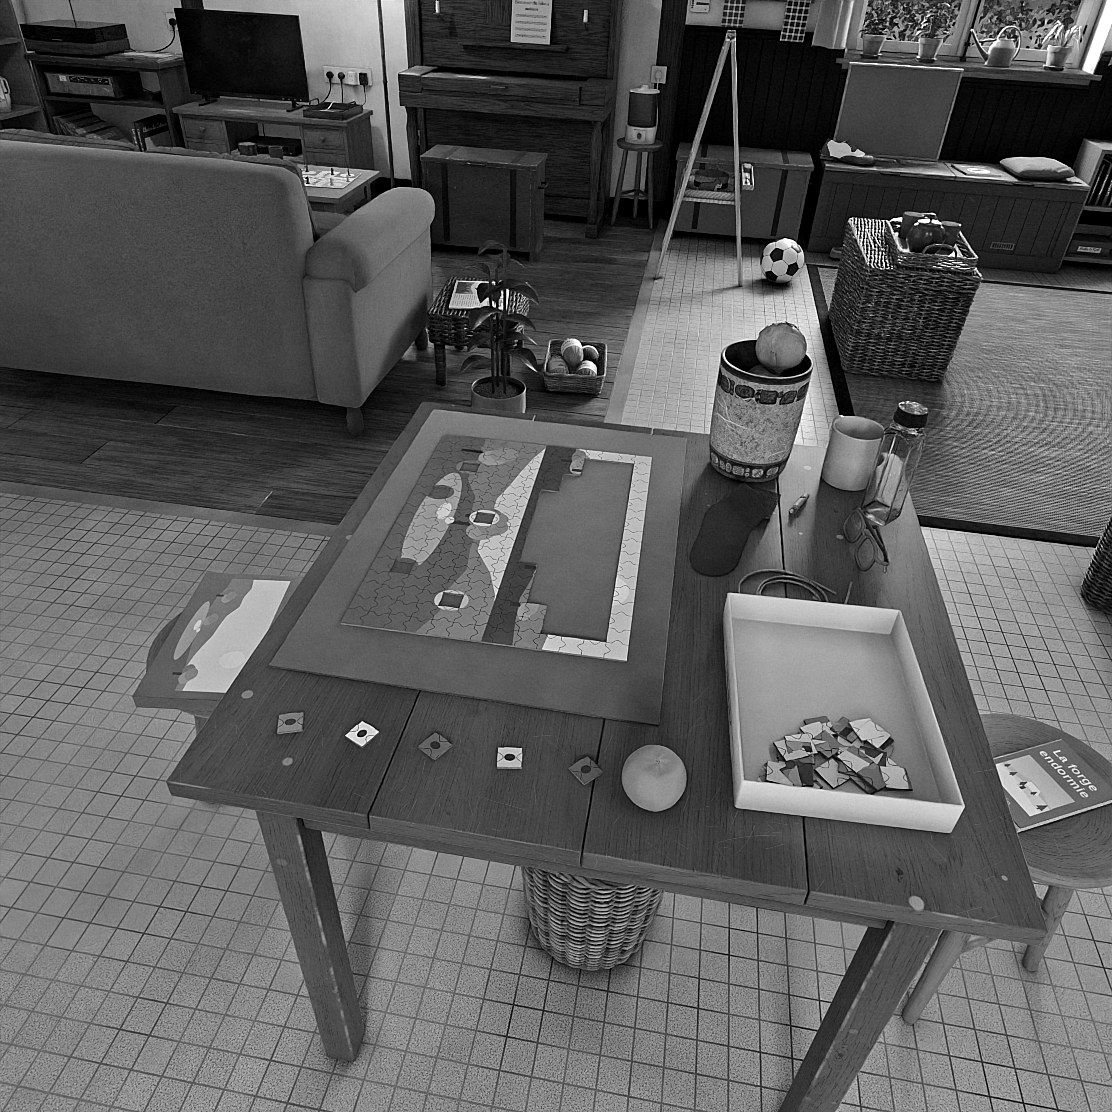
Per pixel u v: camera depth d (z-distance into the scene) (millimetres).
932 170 4511
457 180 4241
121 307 2639
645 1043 1328
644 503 1260
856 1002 951
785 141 4847
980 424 3108
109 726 1797
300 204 2454
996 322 3975
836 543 1207
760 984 1411
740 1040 1337
